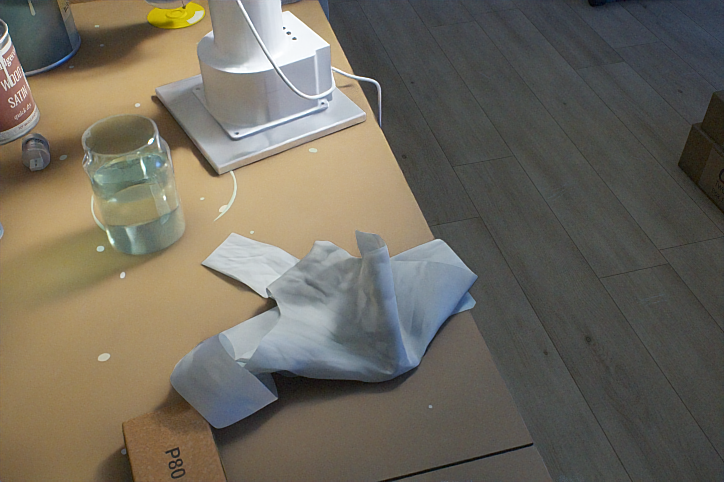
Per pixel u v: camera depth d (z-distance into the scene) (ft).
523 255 5.892
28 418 1.955
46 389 2.021
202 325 2.178
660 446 4.646
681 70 7.878
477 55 8.164
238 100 2.745
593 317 5.417
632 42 8.324
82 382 2.036
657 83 7.700
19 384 2.034
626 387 4.970
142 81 3.165
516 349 5.214
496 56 8.142
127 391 2.012
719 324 5.353
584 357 5.156
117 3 3.702
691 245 5.949
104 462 1.858
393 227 2.475
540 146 6.936
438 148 6.936
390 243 2.419
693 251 5.899
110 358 2.094
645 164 6.718
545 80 7.772
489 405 1.964
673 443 4.660
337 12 8.947
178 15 3.567
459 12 8.904
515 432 1.904
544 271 5.761
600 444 4.662
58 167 2.738
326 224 2.490
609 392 4.943
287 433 1.911
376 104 7.487
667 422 4.771
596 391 4.950
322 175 2.682
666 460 4.576
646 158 6.782
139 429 1.824
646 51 8.176
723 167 6.095
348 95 3.064
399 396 1.989
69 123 2.944
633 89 7.623
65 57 3.281
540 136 7.051
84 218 2.529
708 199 6.354
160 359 2.089
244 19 2.593
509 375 5.054
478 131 7.124
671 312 5.442
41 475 1.835
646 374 5.045
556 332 5.320
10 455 1.876
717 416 4.798
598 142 6.969
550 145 6.946
